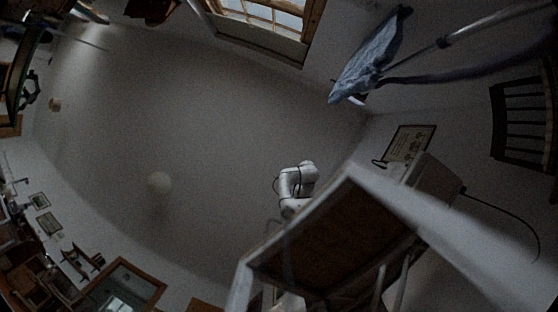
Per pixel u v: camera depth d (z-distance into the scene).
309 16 0.920
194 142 2.224
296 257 0.389
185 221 2.402
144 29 1.938
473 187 0.548
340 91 0.725
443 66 0.619
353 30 0.781
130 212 2.407
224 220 2.387
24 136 1.814
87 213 2.230
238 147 2.231
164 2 0.923
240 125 2.191
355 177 0.296
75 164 2.294
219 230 2.415
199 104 2.150
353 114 2.162
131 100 2.130
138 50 2.006
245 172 2.279
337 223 0.374
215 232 2.422
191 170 2.280
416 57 0.452
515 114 0.379
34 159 1.839
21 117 1.553
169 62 2.055
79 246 1.532
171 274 2.320
